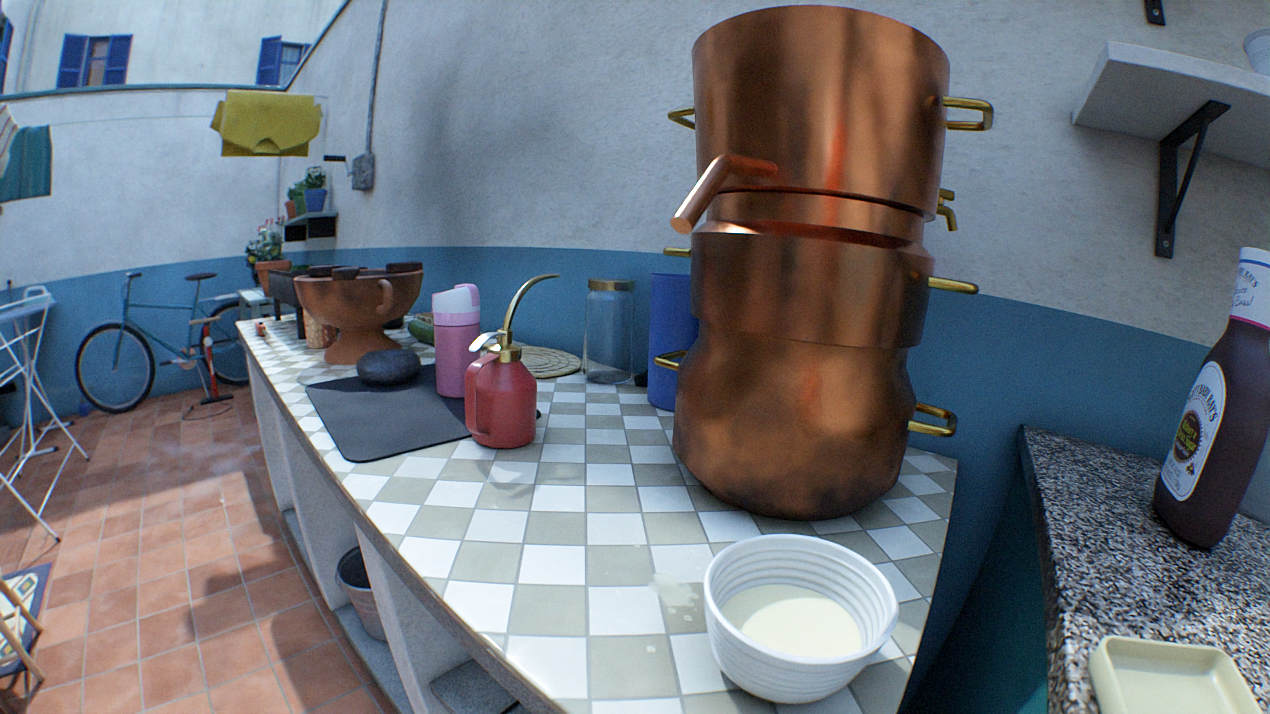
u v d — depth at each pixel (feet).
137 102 6.076
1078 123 1.130
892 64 0.898
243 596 3.476
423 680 1.822
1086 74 1.065
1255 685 0.218
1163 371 1.096
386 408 2.003
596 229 2.877
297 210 6.692
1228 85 0.438
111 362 7.076
